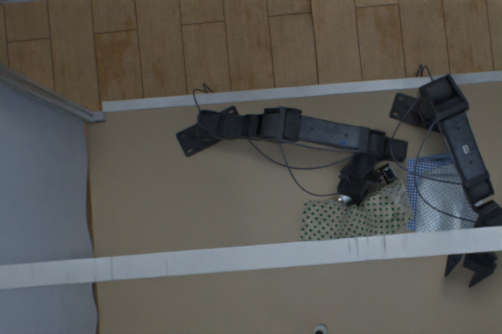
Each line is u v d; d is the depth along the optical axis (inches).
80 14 122.04
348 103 90.98
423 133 90.83
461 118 73.73
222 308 90.08
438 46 121.76
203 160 90.75
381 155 83.75
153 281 90.21
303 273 90.22
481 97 90.99
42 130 78.27
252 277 90.21
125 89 121.57
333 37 121.84
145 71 121.68
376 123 90.88
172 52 121.79
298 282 90.18
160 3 122.09
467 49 121.74
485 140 90.79
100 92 121.56
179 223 90.46
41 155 77.70
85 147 90.37
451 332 89.93
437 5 122.02
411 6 122.02
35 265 47.12
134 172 90.70
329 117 90.92
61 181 83.06
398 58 121.70
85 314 86.33
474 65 121.64
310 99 91.00
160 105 91.12
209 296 90.13
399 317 90.01
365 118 90.91
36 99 76.64
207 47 121.81
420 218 88.98
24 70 121.71
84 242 88.15
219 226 90.44
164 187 90.63
